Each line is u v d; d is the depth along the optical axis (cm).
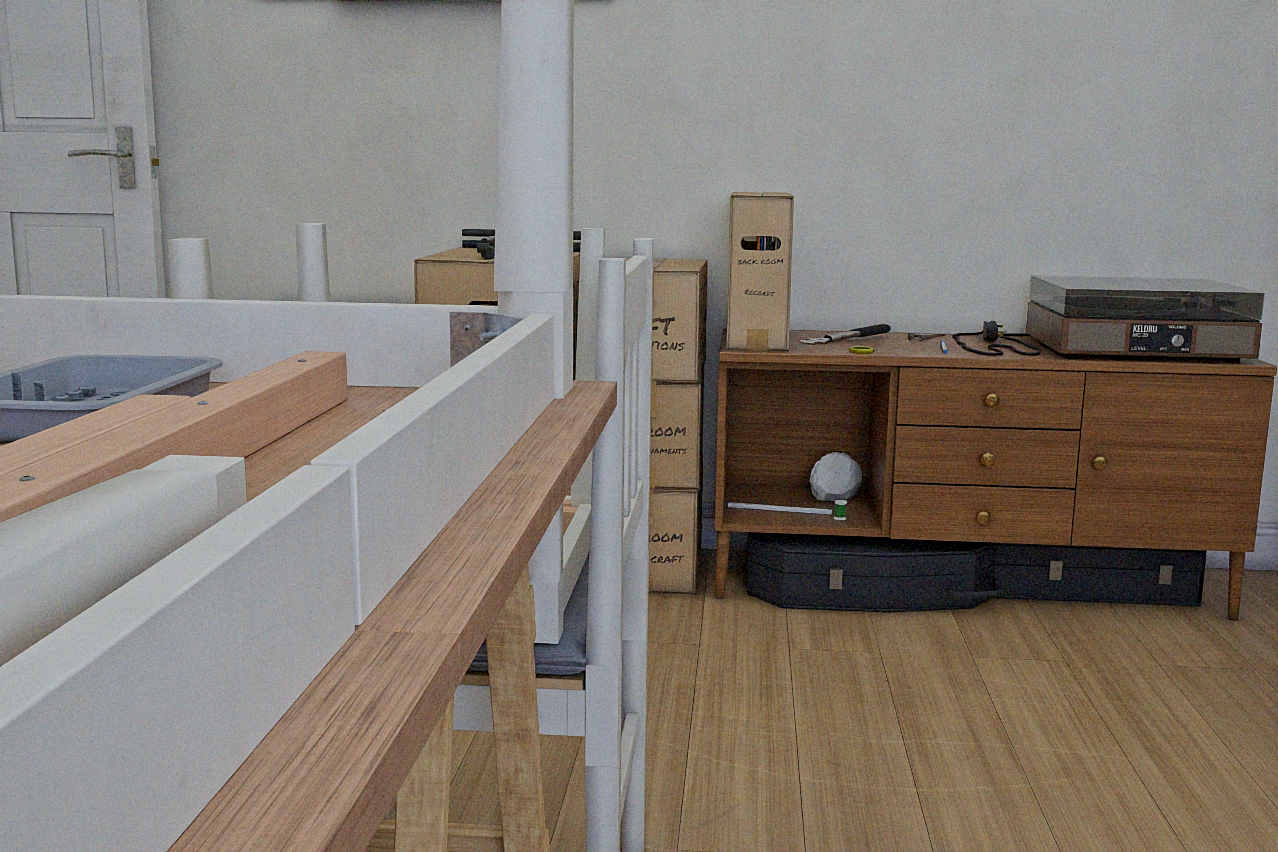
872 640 267.1
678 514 290.5
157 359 115.0
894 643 265.5
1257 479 271.9
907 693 240.3
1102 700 238.2
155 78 319.6
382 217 321.7
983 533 279.7
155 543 61.6
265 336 121.1
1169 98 299.1
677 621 276.8
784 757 213.5
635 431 158.4
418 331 119.7
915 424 276.2
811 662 254.7
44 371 110.5
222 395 91.6
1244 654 262.0
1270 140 299.0
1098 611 286.5
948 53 301.5
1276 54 295.0
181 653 39.7
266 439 95.0
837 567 282.7
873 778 206.5
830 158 308.8
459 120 315.0
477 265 273.2
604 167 314.1
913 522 280.6
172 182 324.7
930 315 314.4
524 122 111.9
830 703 235.3
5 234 318.4
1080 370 270.1
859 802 198.6
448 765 106.2
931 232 310.3
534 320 109.6
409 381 120.8
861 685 243.7
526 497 81.7
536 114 111.7
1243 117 298.5
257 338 121.3
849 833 189.3
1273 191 301.3
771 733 222.5
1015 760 213.5
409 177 319.0
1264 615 285.3
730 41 305.3
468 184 318.0
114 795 35.7
